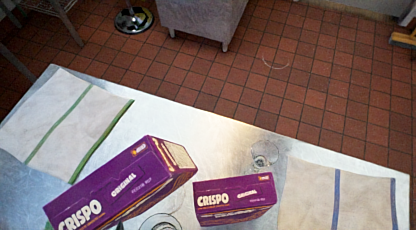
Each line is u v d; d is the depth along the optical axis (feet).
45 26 7.293
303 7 7.787
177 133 2.599
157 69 6.643
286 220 2.216
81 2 7.768
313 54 6.940
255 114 6.070
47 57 6.780
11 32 7.172
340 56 6.919
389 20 7.576
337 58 6.886
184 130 2.615
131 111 2.708
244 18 7.539
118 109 2.698
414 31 6.736
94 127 2.601
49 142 2.524
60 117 2.652
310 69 6.704
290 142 2.569
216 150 2.520
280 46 7.057
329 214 2.247
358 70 6.709
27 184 2.346
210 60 6.801
